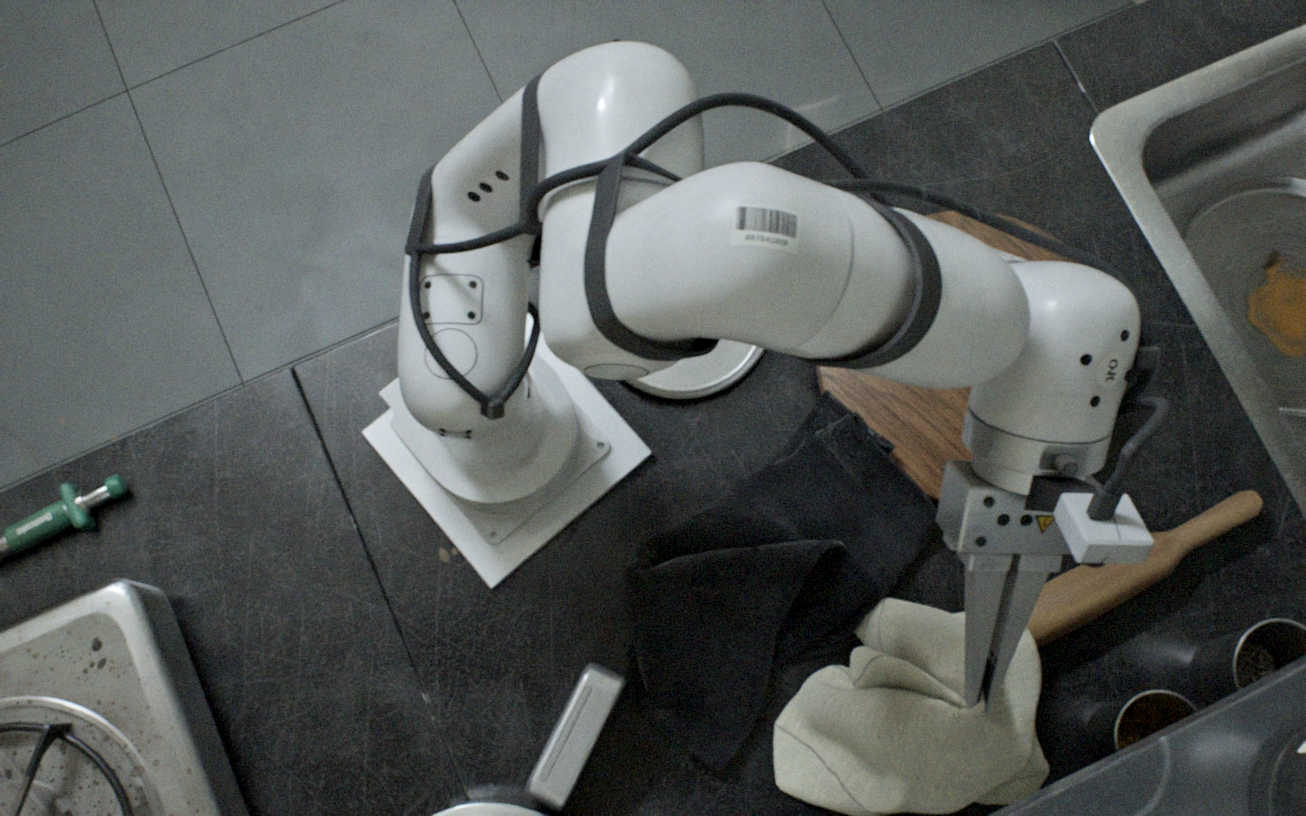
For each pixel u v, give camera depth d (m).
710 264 0.513
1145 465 1.017
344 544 1.016
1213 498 1.010
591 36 2.033
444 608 1.003
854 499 1.000
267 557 1.015
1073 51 1.098
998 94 1.091
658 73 0.604
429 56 2.031
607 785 0.971
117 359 1.929
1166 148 1.175
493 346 0.754
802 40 2.024
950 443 0.988
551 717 0.983
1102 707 0.960
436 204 0.761
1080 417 0.648
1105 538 0.599
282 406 1.042
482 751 0.979
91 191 1.991
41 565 1.017
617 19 2.039
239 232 1.971
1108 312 0.633
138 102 2.023
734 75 2.013
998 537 0.695
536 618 1.000
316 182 1.987
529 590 1.005
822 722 0.935
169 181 1.992
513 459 0.905
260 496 1.026
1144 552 0.604
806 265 0.519
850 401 0.997
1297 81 1.153
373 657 0.996
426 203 0.757
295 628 1.002
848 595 0.976
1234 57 1.093
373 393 1.043
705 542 0.981
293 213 1.976
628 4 2.044
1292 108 1.239
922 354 0.577
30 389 1.922
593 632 0.997
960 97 1.091
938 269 0.562
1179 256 1.054
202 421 1.041
